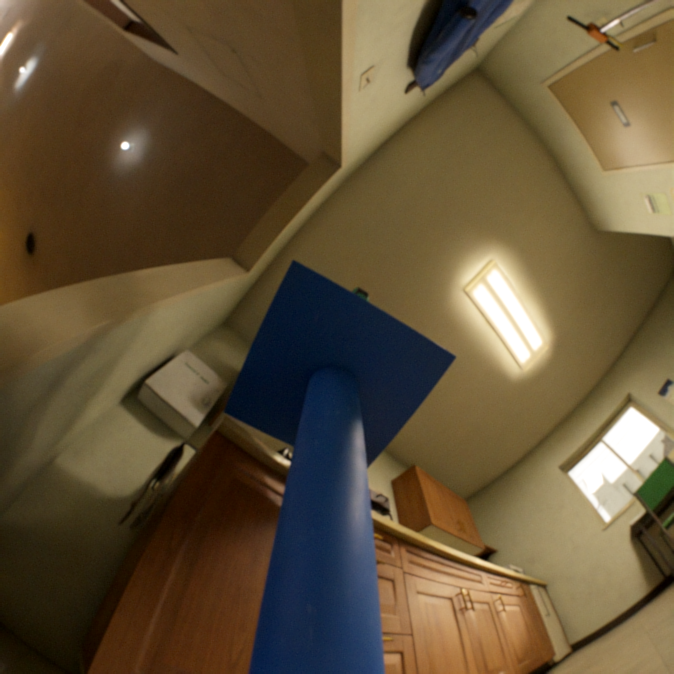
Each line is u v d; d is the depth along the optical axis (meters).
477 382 2.647
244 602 0.417
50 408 0.488
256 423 0.831
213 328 2.125
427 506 1.940
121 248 2.575
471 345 2.502
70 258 2.574
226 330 2.372
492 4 0.319
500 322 2.332
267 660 0.140
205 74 1.383
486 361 2.561
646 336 2.214
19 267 2.544
